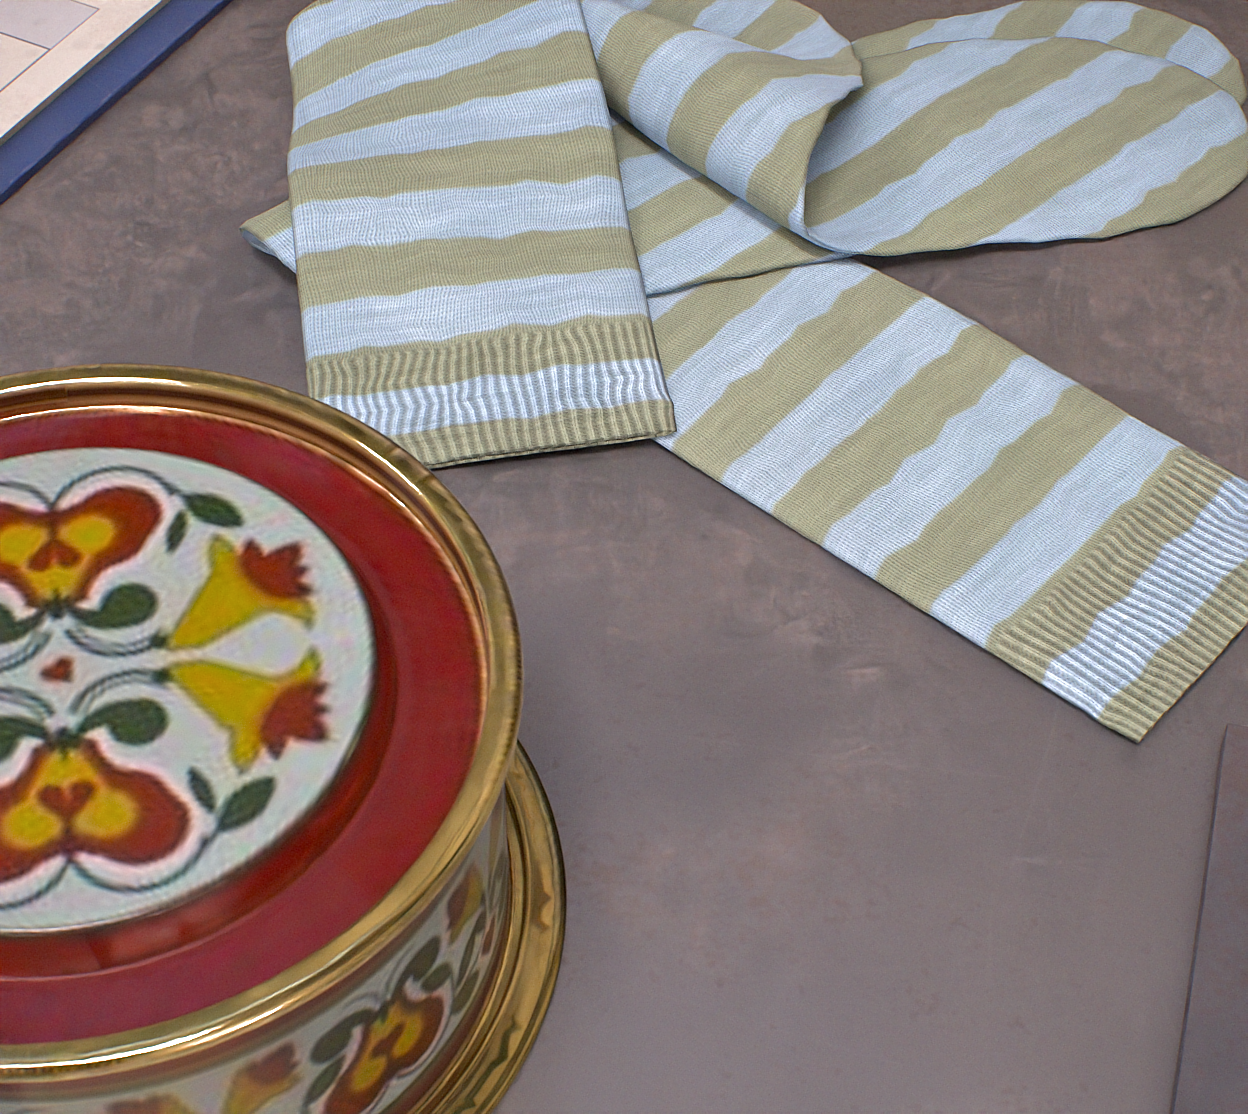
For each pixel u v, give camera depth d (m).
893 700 0.413
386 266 0.477
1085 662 0.416
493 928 0.364
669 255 0.484
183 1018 0.306
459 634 0.357
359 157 0.493
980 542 0.435
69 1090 0.309
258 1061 0.319
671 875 0.389
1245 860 0.383
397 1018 0.337
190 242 0.493
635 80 0.500
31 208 0.500
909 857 0.391
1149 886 0.387
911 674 0.417
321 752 0.334
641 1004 0.372
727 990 0.374
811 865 0.390
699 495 0.446
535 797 0.397
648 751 0.406
